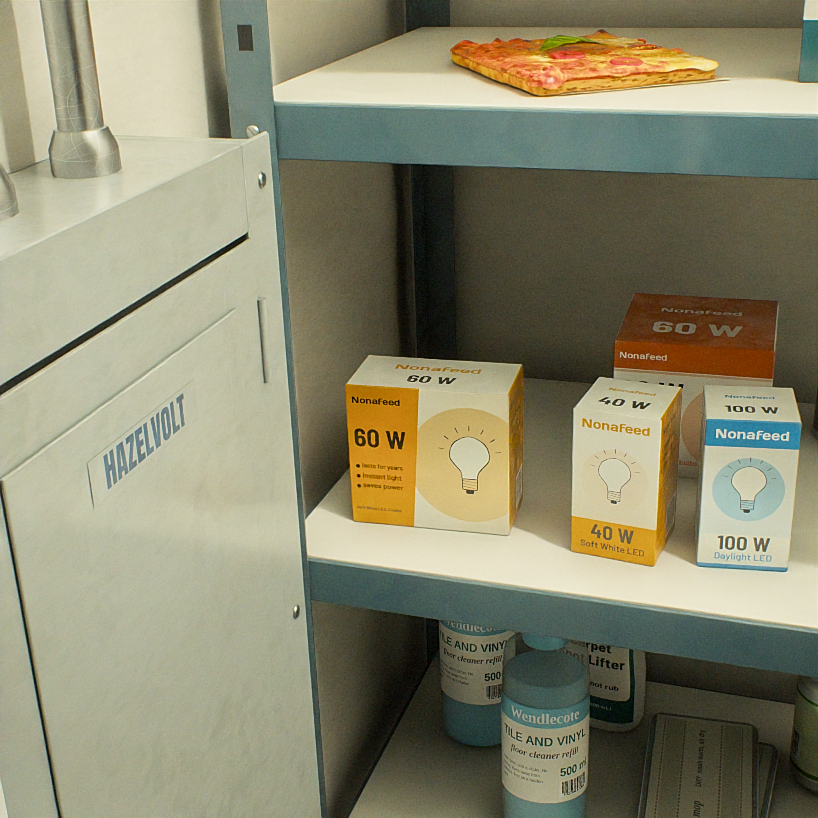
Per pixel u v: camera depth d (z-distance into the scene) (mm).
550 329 1269
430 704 1336
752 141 733
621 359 1028
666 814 1132
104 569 570
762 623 854
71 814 563
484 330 1293
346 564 945
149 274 594
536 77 790
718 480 890
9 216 558
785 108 734
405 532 983
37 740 536
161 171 636
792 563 920
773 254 1170
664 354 1016
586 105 765
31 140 662
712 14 1107
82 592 554
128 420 578
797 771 1189
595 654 1255
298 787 836
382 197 1187
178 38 797
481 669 1224
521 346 1287
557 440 1129
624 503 912
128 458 580
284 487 773
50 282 518
